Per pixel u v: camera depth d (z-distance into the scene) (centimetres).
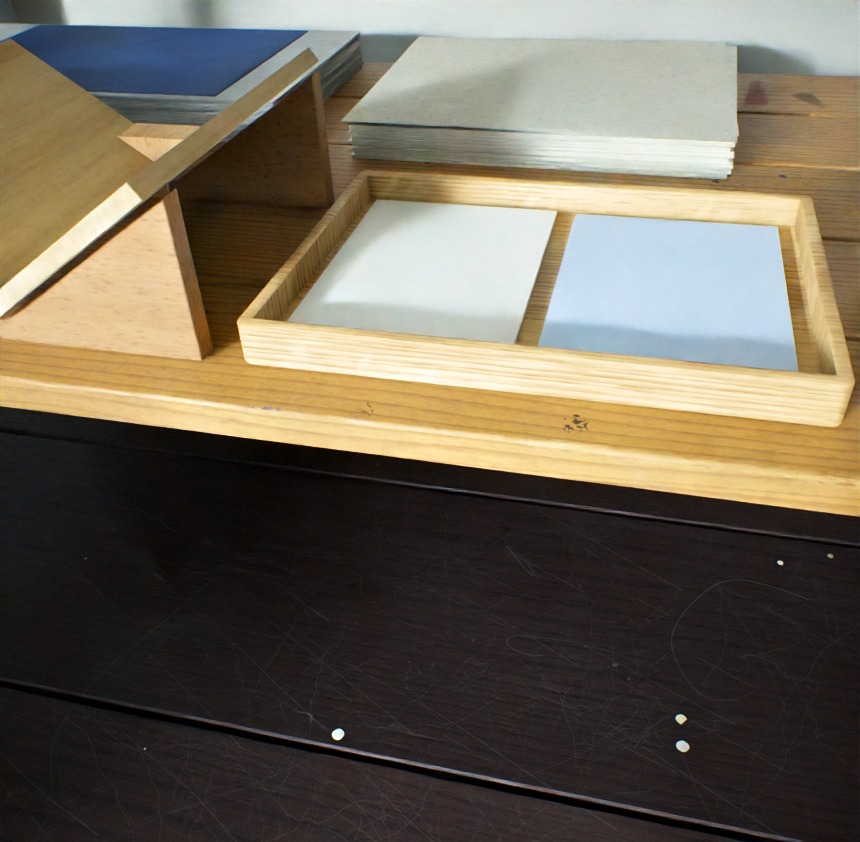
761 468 32.0
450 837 41.5
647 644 50.1
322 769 44.6
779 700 46.8
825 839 40.8
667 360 33.9
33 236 43.9
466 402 35.8
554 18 78.9
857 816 41.6
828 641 49.8
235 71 65.7
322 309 40.4
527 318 40.1
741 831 41.3
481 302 40.4
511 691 47.9
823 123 60.9
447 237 46.1
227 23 86.4
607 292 40.7
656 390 34.4
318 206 52.1
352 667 49.5
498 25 80.4
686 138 52.4
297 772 44.5
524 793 43.8
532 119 55.9
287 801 43.2
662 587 53.5
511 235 46.0
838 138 58.5
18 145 47.3
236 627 52.2
